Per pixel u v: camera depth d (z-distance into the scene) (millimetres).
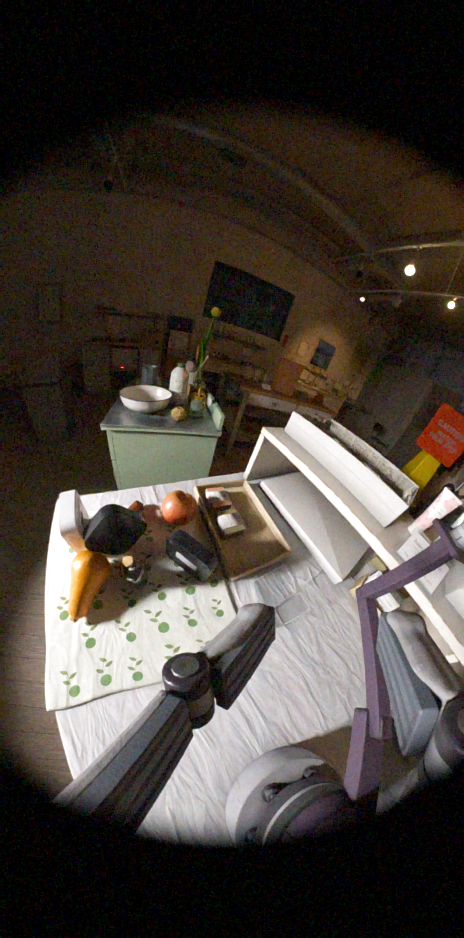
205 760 84
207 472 842
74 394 2266
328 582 363
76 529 226
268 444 512
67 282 1420
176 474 794
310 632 266
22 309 1340
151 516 390
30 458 1132
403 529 288
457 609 142
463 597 138
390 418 4153
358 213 932
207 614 264
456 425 507
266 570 361
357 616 298
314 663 217
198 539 380
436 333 2485
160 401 602
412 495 311
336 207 771
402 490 365
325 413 1921
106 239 1220
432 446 615
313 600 321
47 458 1204
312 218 1353
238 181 948
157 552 329
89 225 988
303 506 516
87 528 239
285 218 1422
